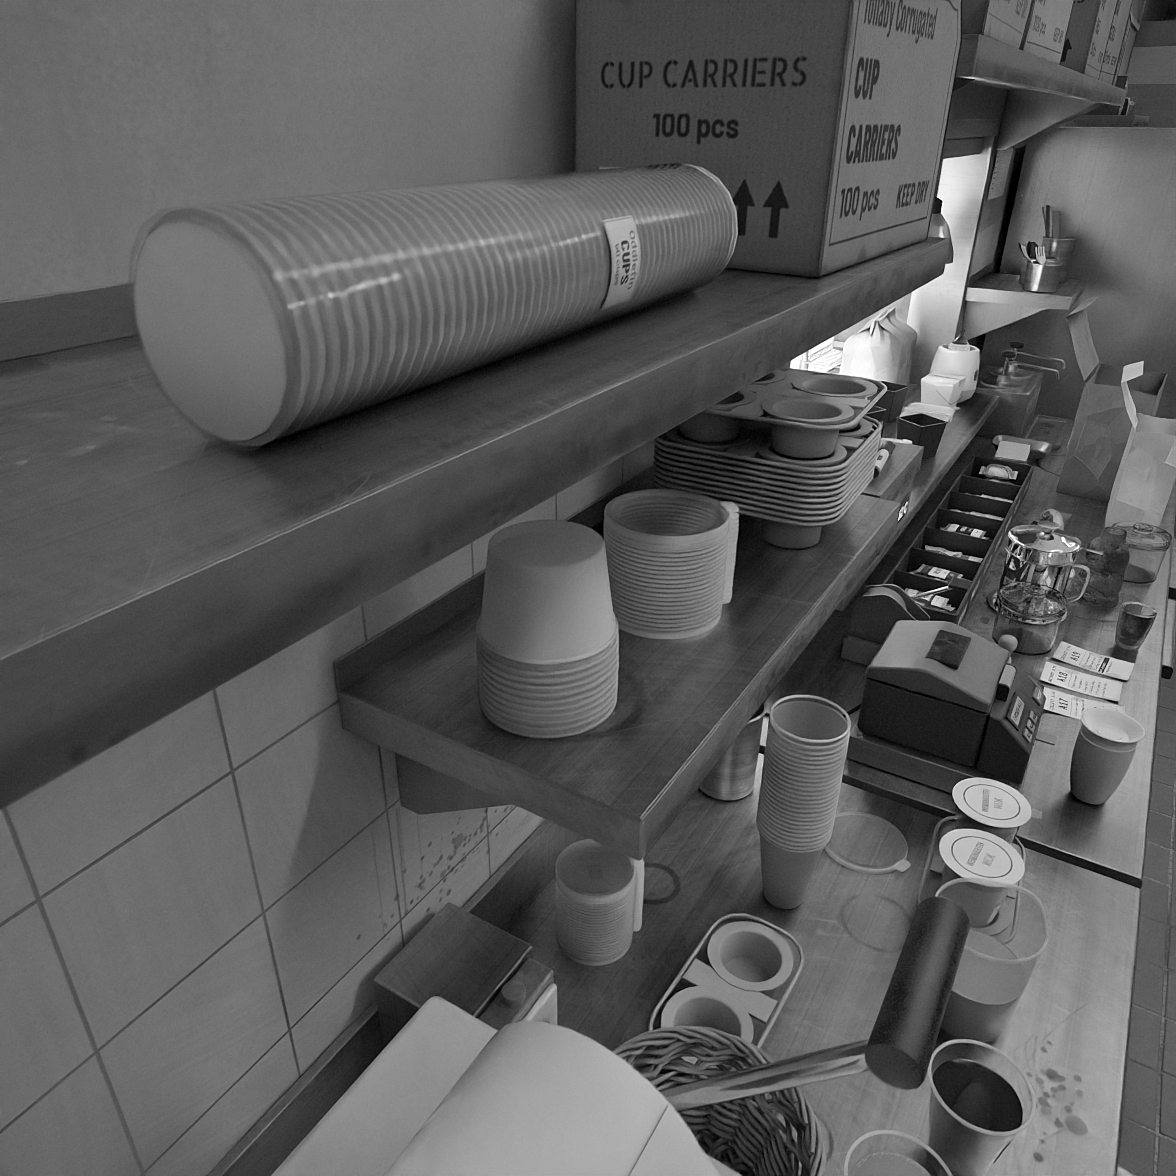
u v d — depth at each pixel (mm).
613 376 458
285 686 719
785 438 976
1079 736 1339
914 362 2924
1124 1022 1035
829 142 702
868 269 793
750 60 710
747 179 748
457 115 722
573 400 419
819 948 1122
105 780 599
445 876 1006
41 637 226
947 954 468
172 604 255
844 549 1032
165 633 256
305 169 612
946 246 1006
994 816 1154
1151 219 2801
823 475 957
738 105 729
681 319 590
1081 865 1270
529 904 1172
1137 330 2935
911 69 797
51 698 231
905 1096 953
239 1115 804
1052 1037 1016
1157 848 2542
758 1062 853
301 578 295
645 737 716
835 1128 922
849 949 1121
